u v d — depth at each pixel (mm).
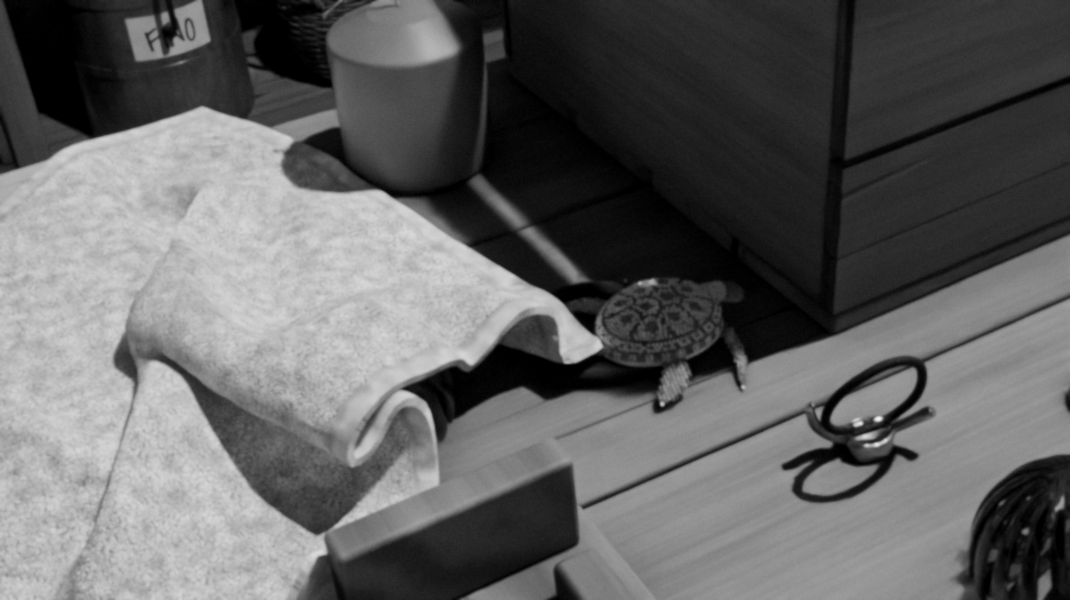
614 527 615
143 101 2192
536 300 724
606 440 659
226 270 766
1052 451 635
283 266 774
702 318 691
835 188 661
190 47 2168
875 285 705
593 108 855
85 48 2162
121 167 862
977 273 743
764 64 678
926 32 631
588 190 831
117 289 737
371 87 798
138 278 742
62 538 610
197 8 2149
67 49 2232
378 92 798
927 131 672
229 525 620
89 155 855
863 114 638
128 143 885
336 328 644
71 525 613
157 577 592
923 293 728
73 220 793
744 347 707
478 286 752
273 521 623
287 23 2314
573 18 837
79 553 609
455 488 553
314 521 623
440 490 553
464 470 649
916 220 695
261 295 753
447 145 823
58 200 811
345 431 599
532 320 683
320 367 617
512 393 690
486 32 2512
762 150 706
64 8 2141
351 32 808
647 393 684
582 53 843
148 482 608
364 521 543
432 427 625
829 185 665
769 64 674
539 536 574
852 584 581
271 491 634
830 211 672
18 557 602
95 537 591
